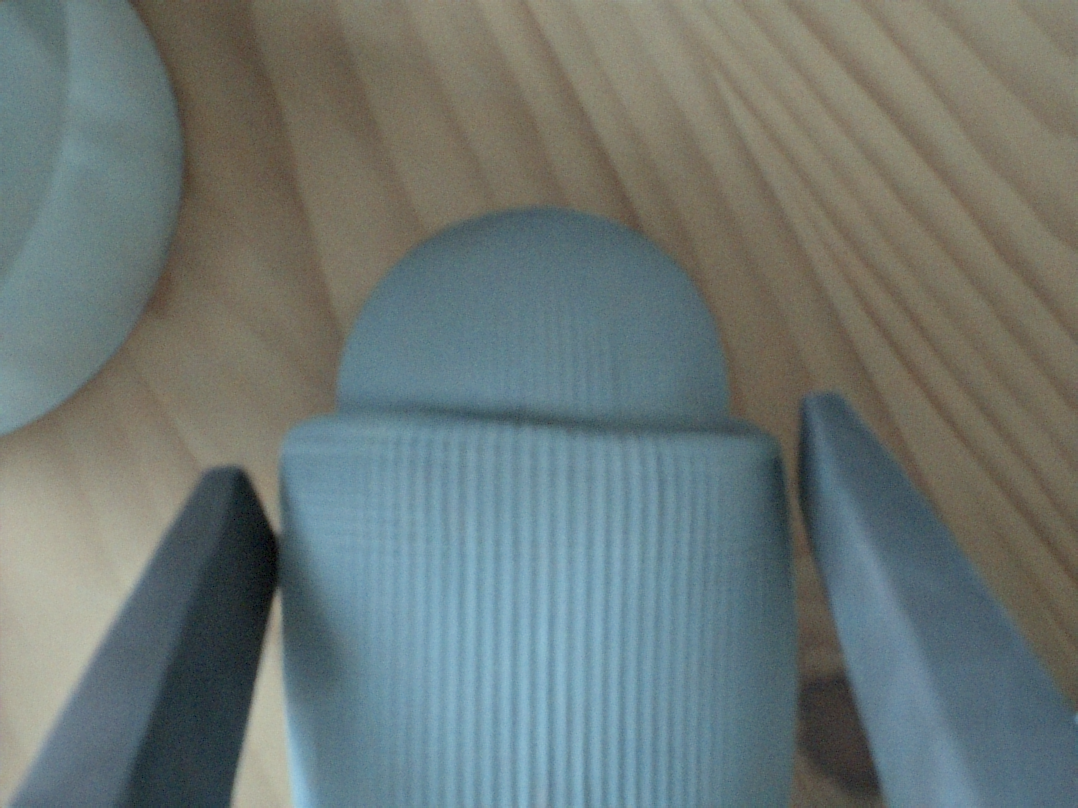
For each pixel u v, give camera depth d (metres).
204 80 0.136
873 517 0.084
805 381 0.141
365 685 0.093
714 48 0.140
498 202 0.138
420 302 0.100
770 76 0.141
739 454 0.096
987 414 0.142
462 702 0.089
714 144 0.140
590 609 0.089
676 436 0.093
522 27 0.139
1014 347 0.143
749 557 0.096
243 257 0.136
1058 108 0.144
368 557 0.093
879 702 0.080
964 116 0.143
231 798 0.089
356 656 0.093
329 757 0.095
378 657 0.092
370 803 0.092
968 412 0.142
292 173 0.136
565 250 0.100
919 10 0.143
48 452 0.134
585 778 0.089
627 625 0.090
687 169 0.140
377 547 0.093
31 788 0.073
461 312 0.097
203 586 0.090
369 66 0.137
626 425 0.096
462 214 0.138
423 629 0.091
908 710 0.071
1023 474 0.143
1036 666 0.069
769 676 0.099
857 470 0.089
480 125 0.138
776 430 0.140
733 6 0.141
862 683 0.086
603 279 0.099
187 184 0.135
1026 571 0.143
